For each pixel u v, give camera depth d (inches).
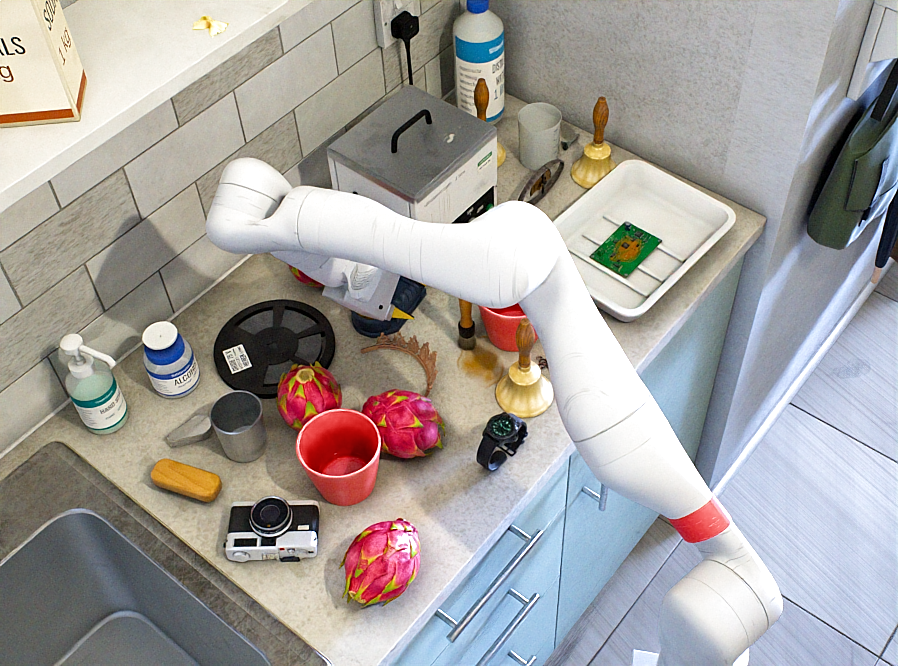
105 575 61.79
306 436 56.32
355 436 57.84
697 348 74.87
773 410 100.07
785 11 59.78
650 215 70.25
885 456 99.74
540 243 41.97
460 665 65.63
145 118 56.77
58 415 61.65
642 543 94.75
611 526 79.49
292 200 45.64
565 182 72.62
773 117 64.80
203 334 65.14
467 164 63.81
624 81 70.75
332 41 65.76
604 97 68.35
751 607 42.64
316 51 65.03
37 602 59.14
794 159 65.74
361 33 67.60
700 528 43.44
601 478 43.23
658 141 72.13
